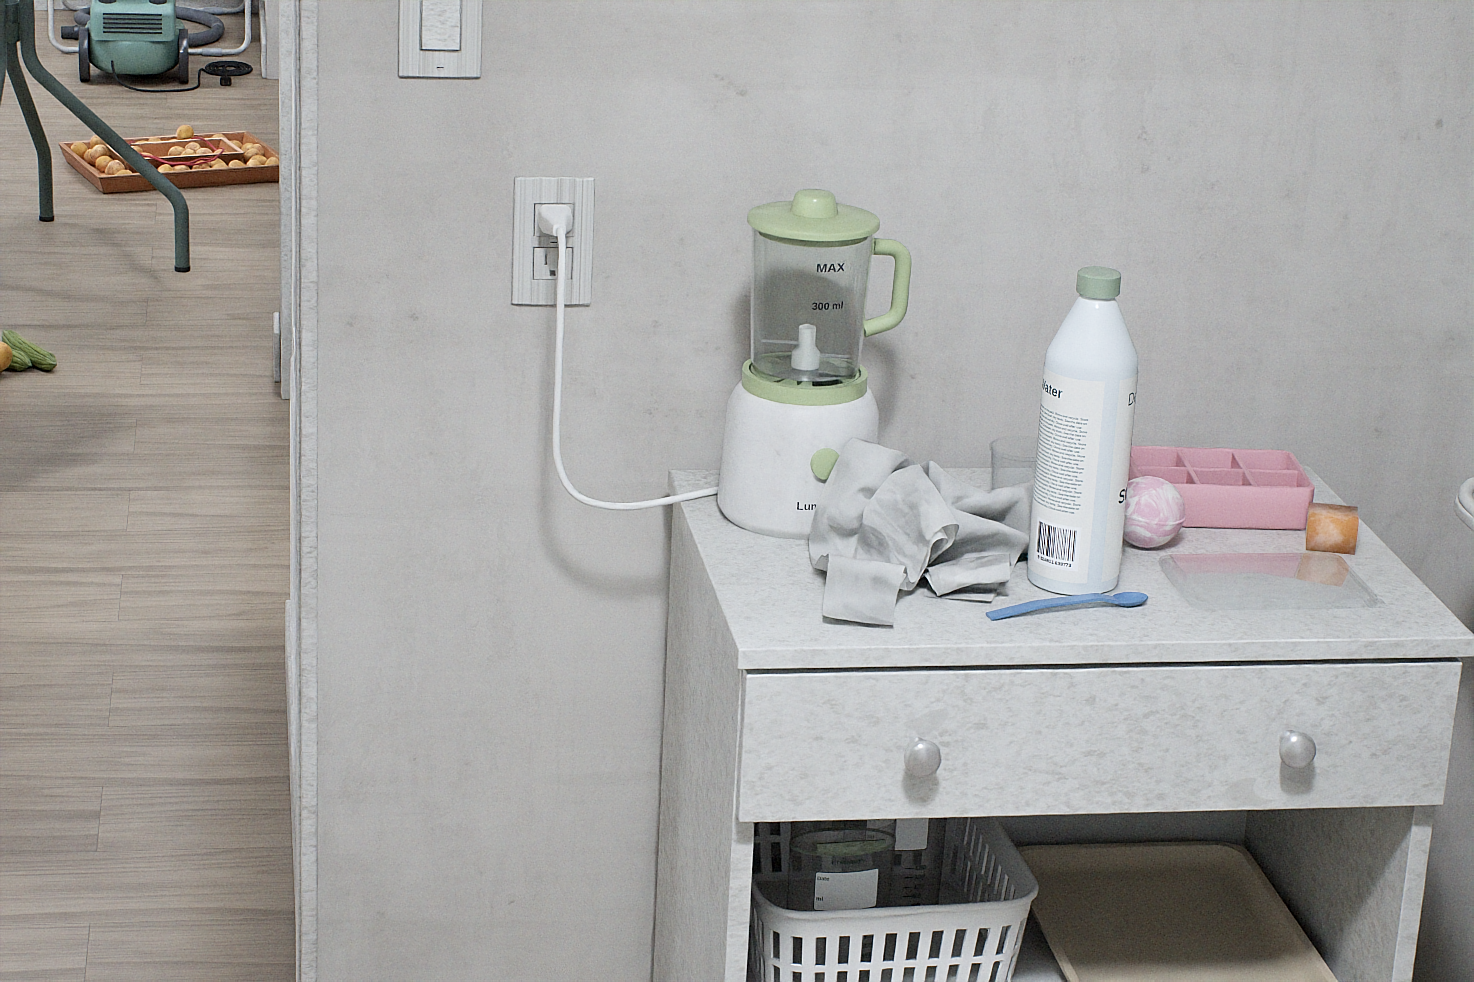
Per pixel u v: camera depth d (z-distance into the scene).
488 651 2.798
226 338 5.582
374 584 2.759
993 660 2.383
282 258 5.180
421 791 2.835
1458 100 2.760
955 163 2.708
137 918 3.479
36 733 3.936
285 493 4.823
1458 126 2.768
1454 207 2.794
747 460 2.569
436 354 2.696
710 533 2.582
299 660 2.773
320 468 2.715
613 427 2.743
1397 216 2.788
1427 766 2.476
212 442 5.037
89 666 4.147
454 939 2.891
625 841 2.883
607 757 2.851
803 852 2.582
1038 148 2.715
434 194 2.647
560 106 2.638
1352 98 2.744
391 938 2.881
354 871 2.852
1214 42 2.707
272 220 6.375
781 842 2.806
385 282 2.667
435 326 2.687
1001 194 2.725
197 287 5.884
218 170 6.600
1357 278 2.803
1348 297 2.808
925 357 2.766
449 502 2.744
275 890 3.559
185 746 3.920
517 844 2.867
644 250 2.692
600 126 2.649
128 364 5.410
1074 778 2.432
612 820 2.874
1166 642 2.401
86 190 6.537
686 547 2.660
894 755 2.401
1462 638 2.439
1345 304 2.810
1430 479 2.883
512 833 2.863
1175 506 2.570
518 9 2.604
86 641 4.227
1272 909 2.778
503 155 2.645
